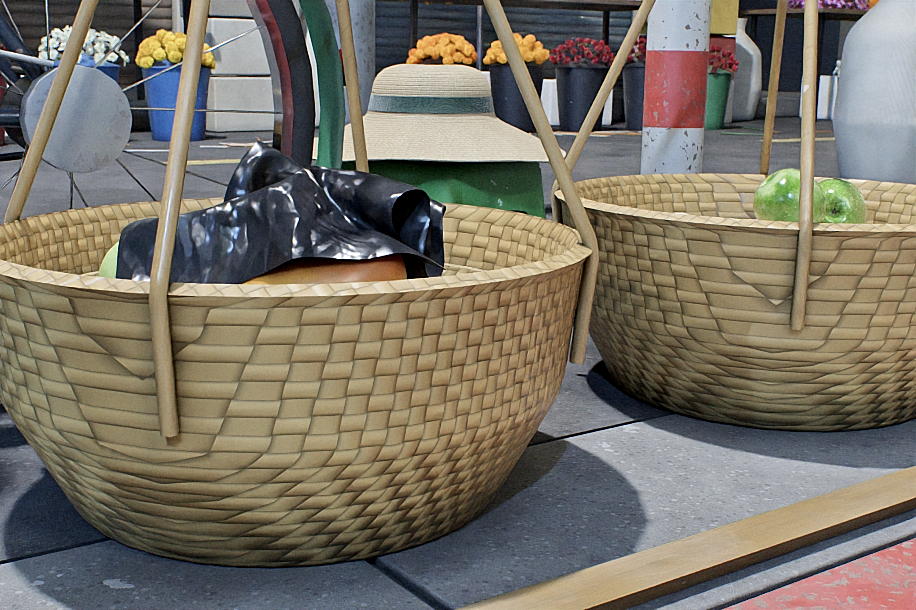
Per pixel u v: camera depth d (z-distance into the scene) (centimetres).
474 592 76.6
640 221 107.8
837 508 88.3
